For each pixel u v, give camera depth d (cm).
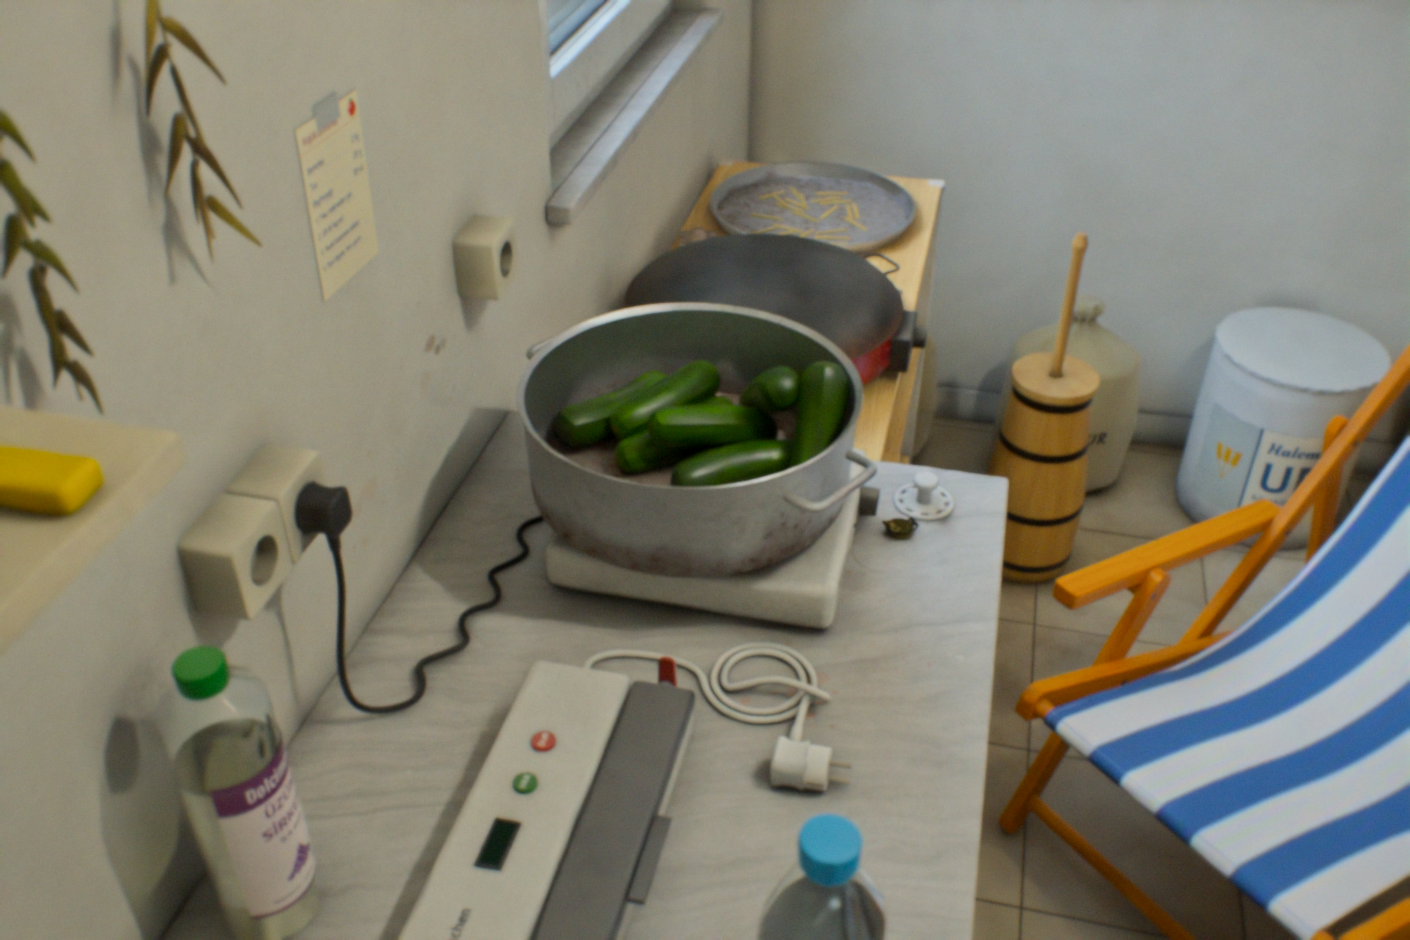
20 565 53.0
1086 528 278.2
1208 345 288.0
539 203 158.2
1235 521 211.2
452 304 136.3
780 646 123.3
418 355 129.7
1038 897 202.7
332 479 115.3
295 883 95.8
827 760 108.0
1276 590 262.0
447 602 129.2
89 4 76.7
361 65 110.0
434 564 133.9
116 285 82.7
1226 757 184.3
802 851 68.7
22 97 72.5
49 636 81.2
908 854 104.7
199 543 93.2
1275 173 263.2
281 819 92.0
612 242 191.6
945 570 133.5
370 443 121.8
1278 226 269.2
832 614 123.8
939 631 126.0
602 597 129.9
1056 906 201.4
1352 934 155.7
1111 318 289.7
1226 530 208.6
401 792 109.7
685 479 126.5
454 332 137.9
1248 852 166.9
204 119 89.4
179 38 80.0
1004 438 249.9
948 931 98.9
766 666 122.0
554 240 165.7
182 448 61.3
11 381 74.8
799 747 109.7
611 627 126.3
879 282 184.5
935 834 106.3
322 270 108.1
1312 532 229.3
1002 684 240.3
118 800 90.7
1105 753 179.5
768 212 229.3
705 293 178.6
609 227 189.0
